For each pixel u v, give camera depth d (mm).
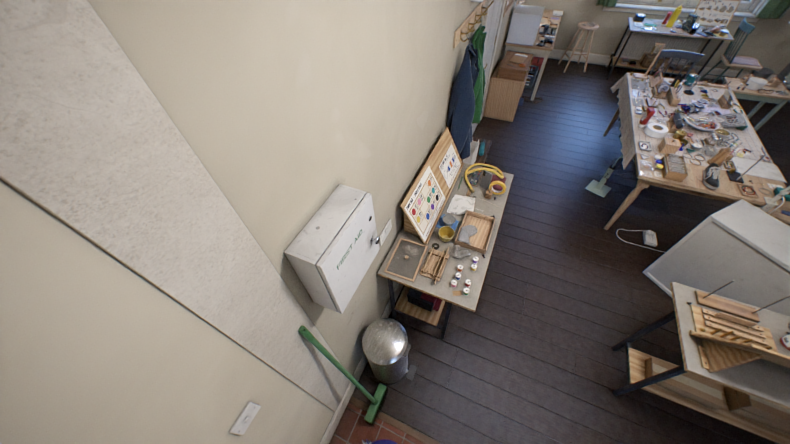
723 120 2663
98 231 441
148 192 488
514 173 3442
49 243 400
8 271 373
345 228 929
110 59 398
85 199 416
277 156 741
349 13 840
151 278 534
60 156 381
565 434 1854
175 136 501
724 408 1747
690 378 1784
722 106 2848
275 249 840
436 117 2018
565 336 2237
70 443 498
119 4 395
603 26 4871
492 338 2240
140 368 571
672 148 2390
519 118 4193
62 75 362
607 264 2630
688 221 2921
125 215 467
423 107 1696
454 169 2267
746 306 1570
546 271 2599
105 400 529
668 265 2370
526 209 3076
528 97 4524
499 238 2843
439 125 2158
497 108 4078
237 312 764
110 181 437
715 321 1517
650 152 2455
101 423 535
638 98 3020
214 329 716
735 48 4027
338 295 1021
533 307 2390
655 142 2541
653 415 1908
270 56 636
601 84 4774
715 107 2869
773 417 1615
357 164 1150
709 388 1749
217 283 676
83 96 384
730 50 4492
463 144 2403
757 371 1386
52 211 389
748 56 4462
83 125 392
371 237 1151
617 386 2017
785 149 3597
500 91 3899
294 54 696
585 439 1836
